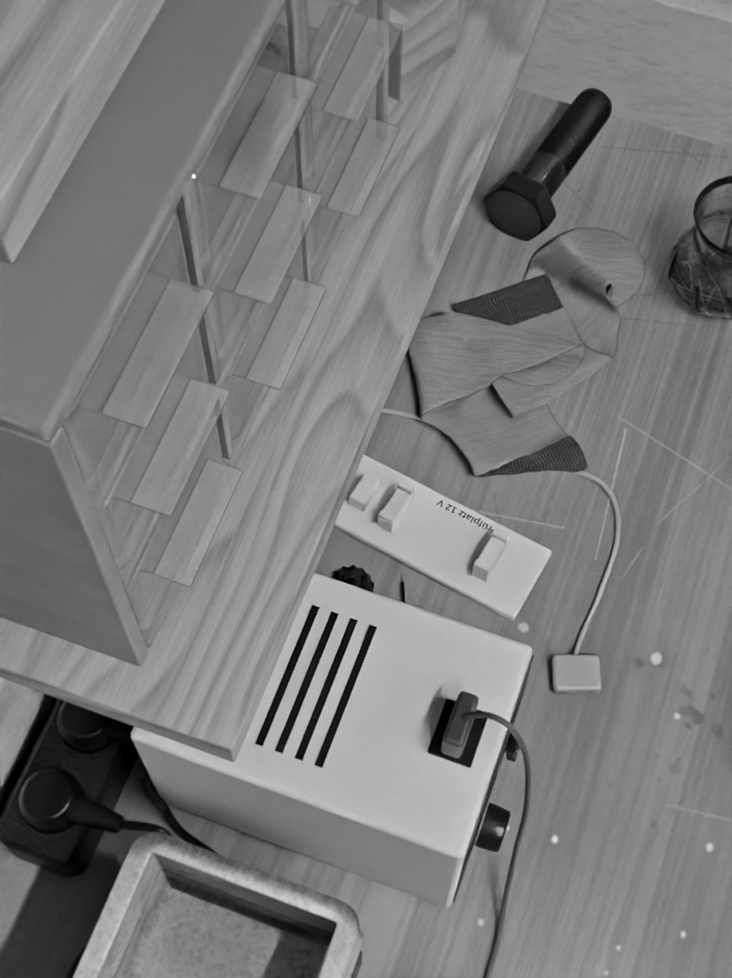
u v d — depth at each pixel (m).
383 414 1.089
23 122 0.294
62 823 0.897
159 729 0.596
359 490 1.036
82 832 0.908
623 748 0.973
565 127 1.169
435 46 0.729
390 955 0.913
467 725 0.795
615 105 1.523
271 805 0.843
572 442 1.058
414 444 1.078
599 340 1.116
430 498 1.049
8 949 0.914
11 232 0.294
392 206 0.707
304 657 0.844
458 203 0.708
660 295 1.138
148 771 0.883
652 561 1.035
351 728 0.824
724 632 1.011
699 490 1.061
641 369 1.107
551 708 0.986
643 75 1.473
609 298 1.106
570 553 1.038
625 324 1.125
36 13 0.308
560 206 1.177
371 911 0.925
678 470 1.068
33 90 0.298
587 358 1.100
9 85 0.299
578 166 1.195
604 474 1.067
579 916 0.924
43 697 0.974
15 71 0.300
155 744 0.821
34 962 0.911
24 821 0.909
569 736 0.977
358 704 0.831
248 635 0.607
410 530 1.037
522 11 0.765
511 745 0.928
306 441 0.648
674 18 1.396
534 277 1.140
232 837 0.946
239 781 0.819
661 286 1.141
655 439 1.080
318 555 0.635
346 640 0.848
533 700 0.988
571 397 1.096
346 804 0.805
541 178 1.140
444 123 0.730
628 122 1.216
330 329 0.675
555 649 1.005
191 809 0.933
